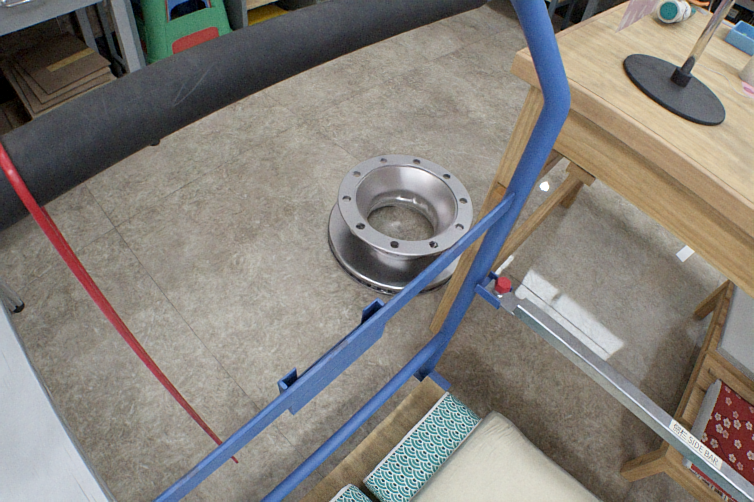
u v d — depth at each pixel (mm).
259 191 1429
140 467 897
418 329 1199
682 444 519
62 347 1033
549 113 420
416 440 772
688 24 810
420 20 260
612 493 970
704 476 801
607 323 1274
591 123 579
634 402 551
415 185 1353
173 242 1274
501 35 2354
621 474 997
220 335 1121
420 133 1698
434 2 258
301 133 1622
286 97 1750
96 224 1279
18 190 136
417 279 425
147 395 1000
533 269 1365
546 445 1038
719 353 1024
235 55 185
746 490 481
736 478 490
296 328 1160
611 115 514
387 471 736
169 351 1075
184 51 178
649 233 1534
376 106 1773
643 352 1225
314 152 1567
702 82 623
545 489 716
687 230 553
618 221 1548
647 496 968
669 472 872
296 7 1997
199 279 1211
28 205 141
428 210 1370
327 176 1502
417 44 2146
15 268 1147
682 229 558
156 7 1364
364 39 235
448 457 750
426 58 2065
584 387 1142
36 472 660
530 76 566
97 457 891
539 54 377
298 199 1426
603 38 649
